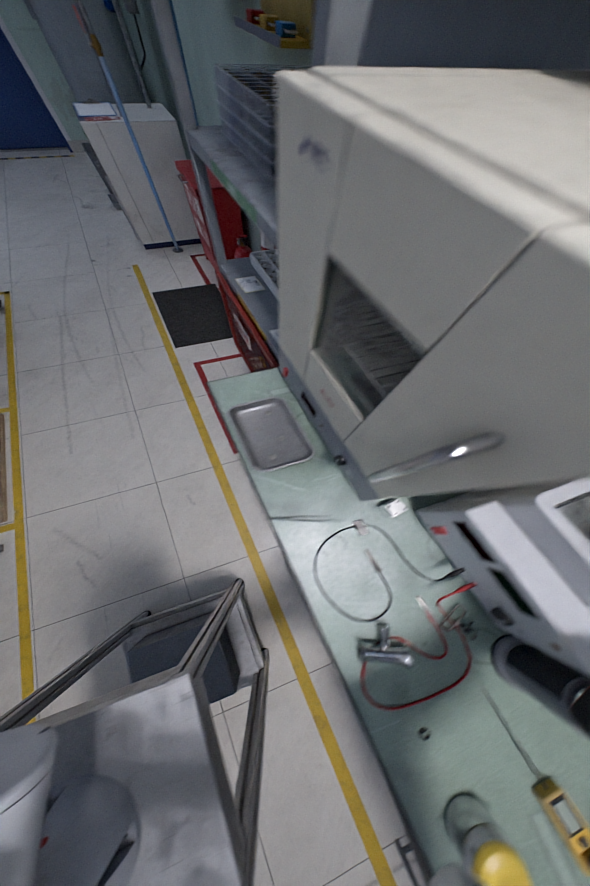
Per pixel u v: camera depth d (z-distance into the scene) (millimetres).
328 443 502
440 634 399
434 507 448
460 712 361
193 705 430
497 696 371
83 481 1221
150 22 1639
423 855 303
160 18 502
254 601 1037
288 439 542
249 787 483
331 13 197
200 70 1308
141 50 2085
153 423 1381
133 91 1737
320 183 202
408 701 363
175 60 551
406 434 246
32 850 251
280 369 592
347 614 407
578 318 102
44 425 1343
